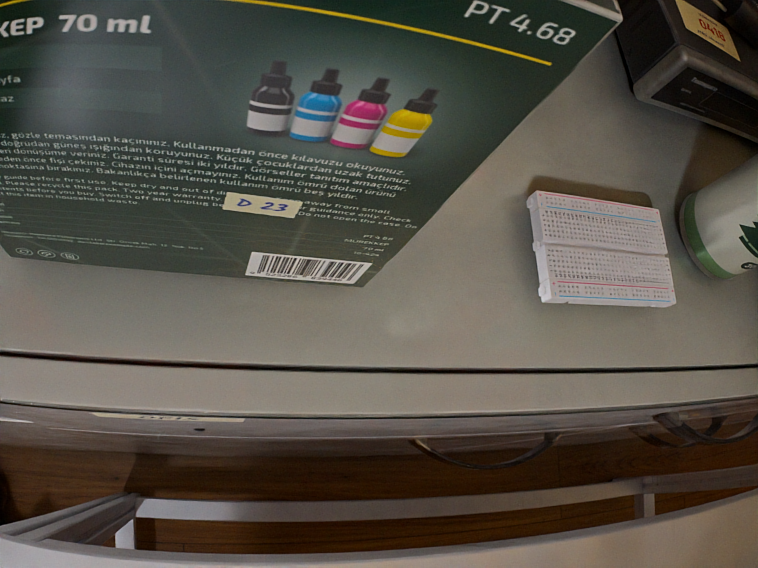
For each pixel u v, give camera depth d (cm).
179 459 111.0
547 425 41.1
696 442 40.1
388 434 41.3
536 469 133.5
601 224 28.8
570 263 27.5
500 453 131.9
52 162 13.9
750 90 30.7
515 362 27.4
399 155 14.4
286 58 10.7
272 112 12.5
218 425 30.2
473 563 36.3
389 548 118.5
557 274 27.1
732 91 30.9
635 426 58.0
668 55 29.9
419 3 9.3
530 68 11.0
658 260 29.5
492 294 28.0
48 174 14.5
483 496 113.3
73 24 9.0
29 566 27.7
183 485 109.8
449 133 13.4
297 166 14.9
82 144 13.2
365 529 118.2
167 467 109.8
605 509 136.2
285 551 112.1
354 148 14.1
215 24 9.6
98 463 105.6
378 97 12.1
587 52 10.4
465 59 10.8
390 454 111.9
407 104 12.3
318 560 34.2
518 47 10.4
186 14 9.3
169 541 105.7
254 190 16.1
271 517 100.4
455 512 110.7
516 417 31.1
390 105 12.3
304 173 15.2
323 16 9.6
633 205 30.0
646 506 124.2
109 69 10.5
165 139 13.3
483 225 28.9
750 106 32.3
